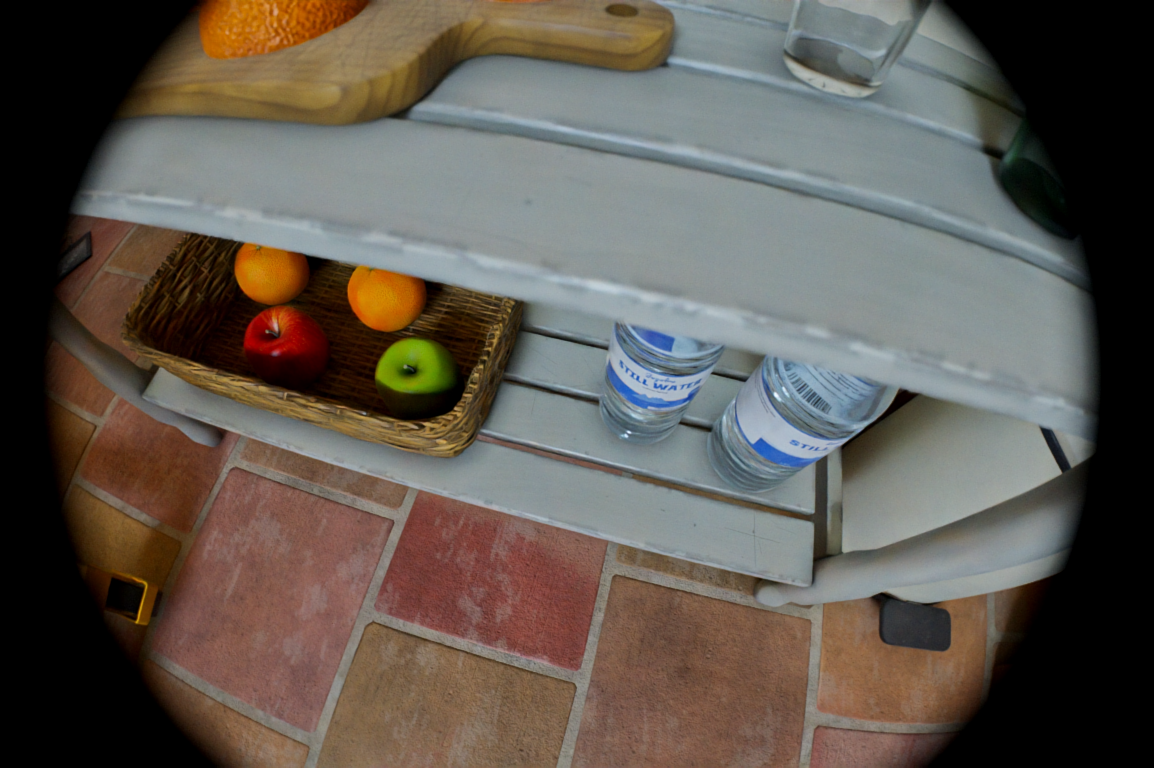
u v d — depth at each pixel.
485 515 0.556
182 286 0.426
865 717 0.453
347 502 0.557
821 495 0.431
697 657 0.487
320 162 0.140
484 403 0.407
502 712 0.455
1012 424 0.298
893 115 0.175
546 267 0.121
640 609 0.511
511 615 0.503
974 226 0.141
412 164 0.140
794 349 0.120
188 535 0.524
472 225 0.128
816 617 0.510
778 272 0.123
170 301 0.414
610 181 0.139
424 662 0.475
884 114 0.175
